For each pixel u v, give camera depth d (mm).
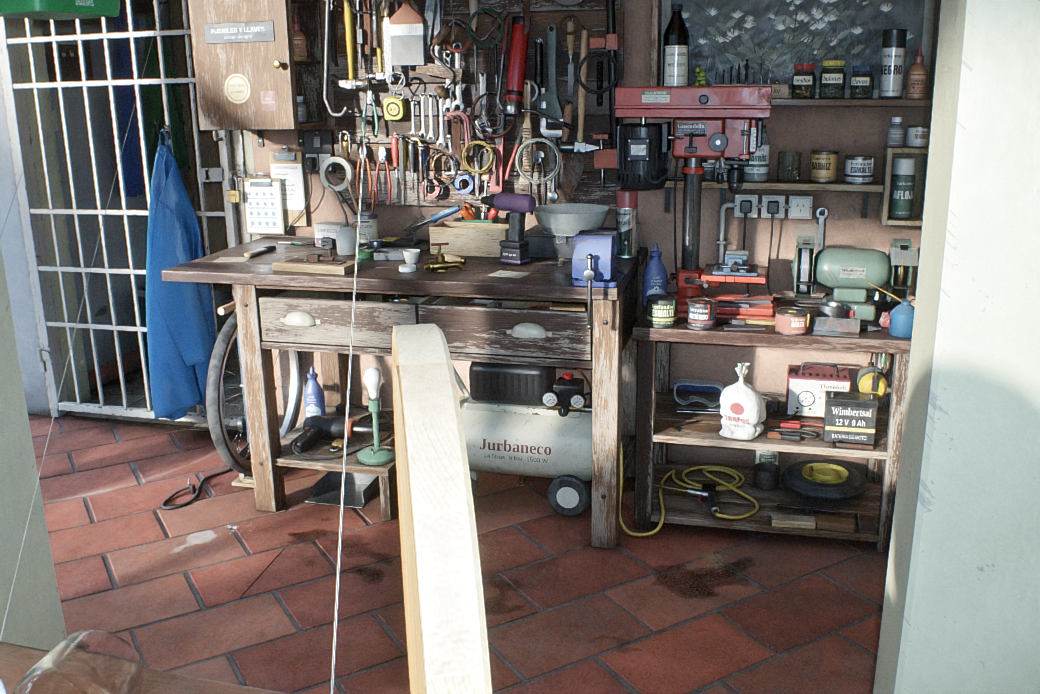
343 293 3267
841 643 2238
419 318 2676
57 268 3600
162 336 3413
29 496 1674
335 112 3039
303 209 3275
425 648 362
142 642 2283
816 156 2767
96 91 4079
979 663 1157
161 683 833
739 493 2918
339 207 3280
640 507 2803
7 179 3595
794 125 2841
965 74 990
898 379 2517
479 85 2982
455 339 2665
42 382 3812
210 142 4662
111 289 3574
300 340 2790
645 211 3022
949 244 1040
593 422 2622
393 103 3048
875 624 2312
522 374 2896
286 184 3285
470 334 2650
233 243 3375
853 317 2675
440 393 429
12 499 1634
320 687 2110
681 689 2086
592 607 2418
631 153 2639
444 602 369
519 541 2767
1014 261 1025
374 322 2714
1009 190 1007
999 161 1002
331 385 3384
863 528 2687
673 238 3023
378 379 2849
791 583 2511
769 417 2859
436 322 2666
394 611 2412
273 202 3295
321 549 2741
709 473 3088
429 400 424
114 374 4308
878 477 2996
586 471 2908
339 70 3114
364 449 2938
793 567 2591
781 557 2646
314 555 2701
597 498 2681
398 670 2170
